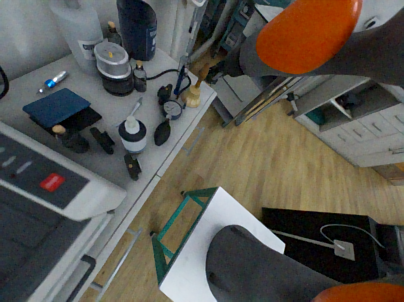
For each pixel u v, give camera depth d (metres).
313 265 0.774
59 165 0.148
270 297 0.283
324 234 0.812
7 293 0.128
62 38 0.382
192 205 1.095
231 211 0.539
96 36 0.329
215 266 0.408
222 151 1.399
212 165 1.296
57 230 0.154
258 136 1.687
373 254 0.617
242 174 1.389
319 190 1.752
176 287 0.393
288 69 0.279
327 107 2.228
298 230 0.946
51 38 0.361
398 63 0.169
